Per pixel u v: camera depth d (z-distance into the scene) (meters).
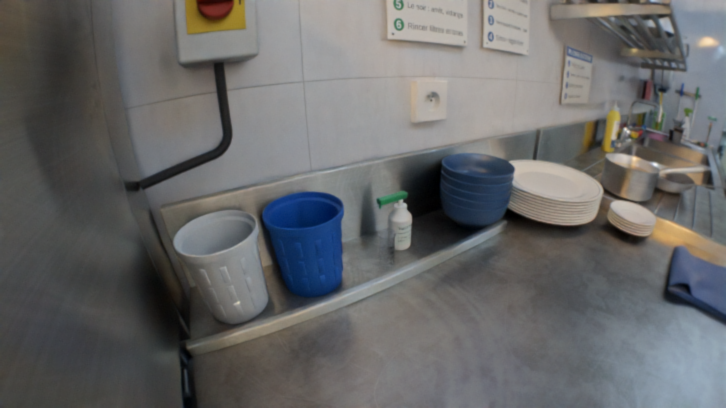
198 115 0.368
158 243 0.331
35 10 0.089
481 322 0.343
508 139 0.710
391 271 0.456
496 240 0.522
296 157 0.470
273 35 0.382
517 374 0.262
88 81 0.177
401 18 0.461
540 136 0.804
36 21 0.092
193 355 0.285
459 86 0.602
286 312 0.347
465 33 0.544
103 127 0.208
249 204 0.422
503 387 0.250
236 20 0.281
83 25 0.159
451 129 0.631
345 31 0.435
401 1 0.449
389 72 0.503
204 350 0.291
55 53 0.120
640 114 1.680
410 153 0.559
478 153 0.660
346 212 0.521
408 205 0.595
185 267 0.395
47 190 0.110
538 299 0.368
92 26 0.181
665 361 0.214
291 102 0.434
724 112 1.571
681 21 1.712
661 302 0.303
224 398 0.242
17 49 0.079
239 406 0.236
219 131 0.391
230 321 0.342
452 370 0.281
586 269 0.412
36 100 0.102
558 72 0.815
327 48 0.431
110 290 0.162
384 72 0.498
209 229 0.379
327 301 0.368
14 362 0.050
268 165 0.449
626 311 0.309
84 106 0.169
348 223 0.531
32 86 0.097
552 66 0.784
